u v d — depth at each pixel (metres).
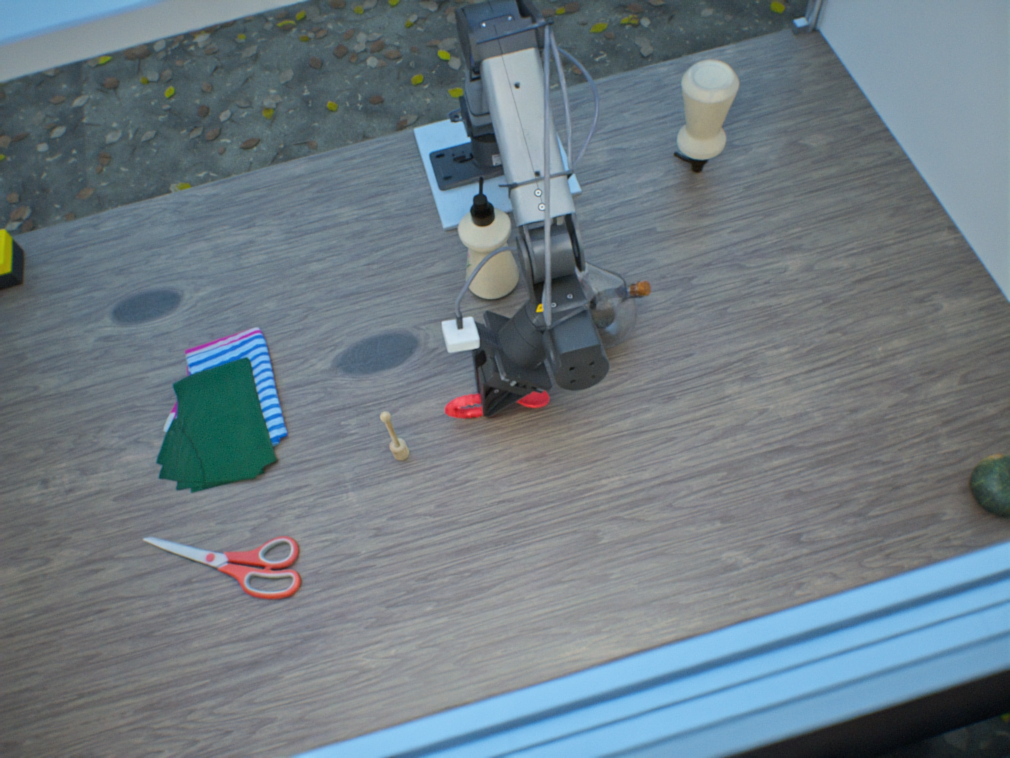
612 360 1.133
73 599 1.044
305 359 1.180
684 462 1.054
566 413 1.102
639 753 0.185
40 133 2.781
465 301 1.201
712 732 0.185
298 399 1.150
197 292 1.255
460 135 1.342
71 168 2.687
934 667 0.187
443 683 0.955
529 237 0.883
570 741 0.187
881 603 0.194
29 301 1.278
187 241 1.304
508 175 0.887
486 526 1.039
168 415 1.158
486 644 0.971
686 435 1.071
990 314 1.111
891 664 0.188
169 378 1.187
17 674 1.005
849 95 1.318
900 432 1.045
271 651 0.990
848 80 1.334
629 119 1.337
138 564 1.058
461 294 0.939
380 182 1.324
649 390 1.106
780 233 1.205
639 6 2.790
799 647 0.196
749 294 1.161
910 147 1.238
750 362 1.111
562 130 1.340
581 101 1.366
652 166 1.287
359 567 1.029
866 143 1.269
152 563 1.057
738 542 0.999
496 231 1.090
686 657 0.193
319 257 1.264
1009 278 1.104
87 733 0.965
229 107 2.750
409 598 1.005
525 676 0.950
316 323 1.207
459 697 0.946
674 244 1.214
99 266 1.298
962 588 0.195
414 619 0.992
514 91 0.872
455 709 0.193
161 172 2.639
